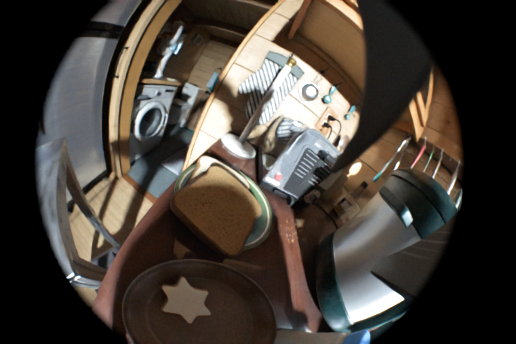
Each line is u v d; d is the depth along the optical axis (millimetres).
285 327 54
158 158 1261
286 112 466
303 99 425
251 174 325
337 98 402
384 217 88
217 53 1804
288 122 311
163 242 98
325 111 435
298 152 238
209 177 167
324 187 276
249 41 336
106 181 609
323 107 433
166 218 123
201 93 1851
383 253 58
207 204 134
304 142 227
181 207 109
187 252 106
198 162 195
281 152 252
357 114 413
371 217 115
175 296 50
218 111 489
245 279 95
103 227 211
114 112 441
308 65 359
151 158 1188
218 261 116
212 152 306
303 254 184
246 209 168
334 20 118
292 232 224
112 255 230
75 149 194
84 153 285
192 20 876
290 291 110
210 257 116
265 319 59
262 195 245
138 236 83
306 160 241
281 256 163
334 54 275
